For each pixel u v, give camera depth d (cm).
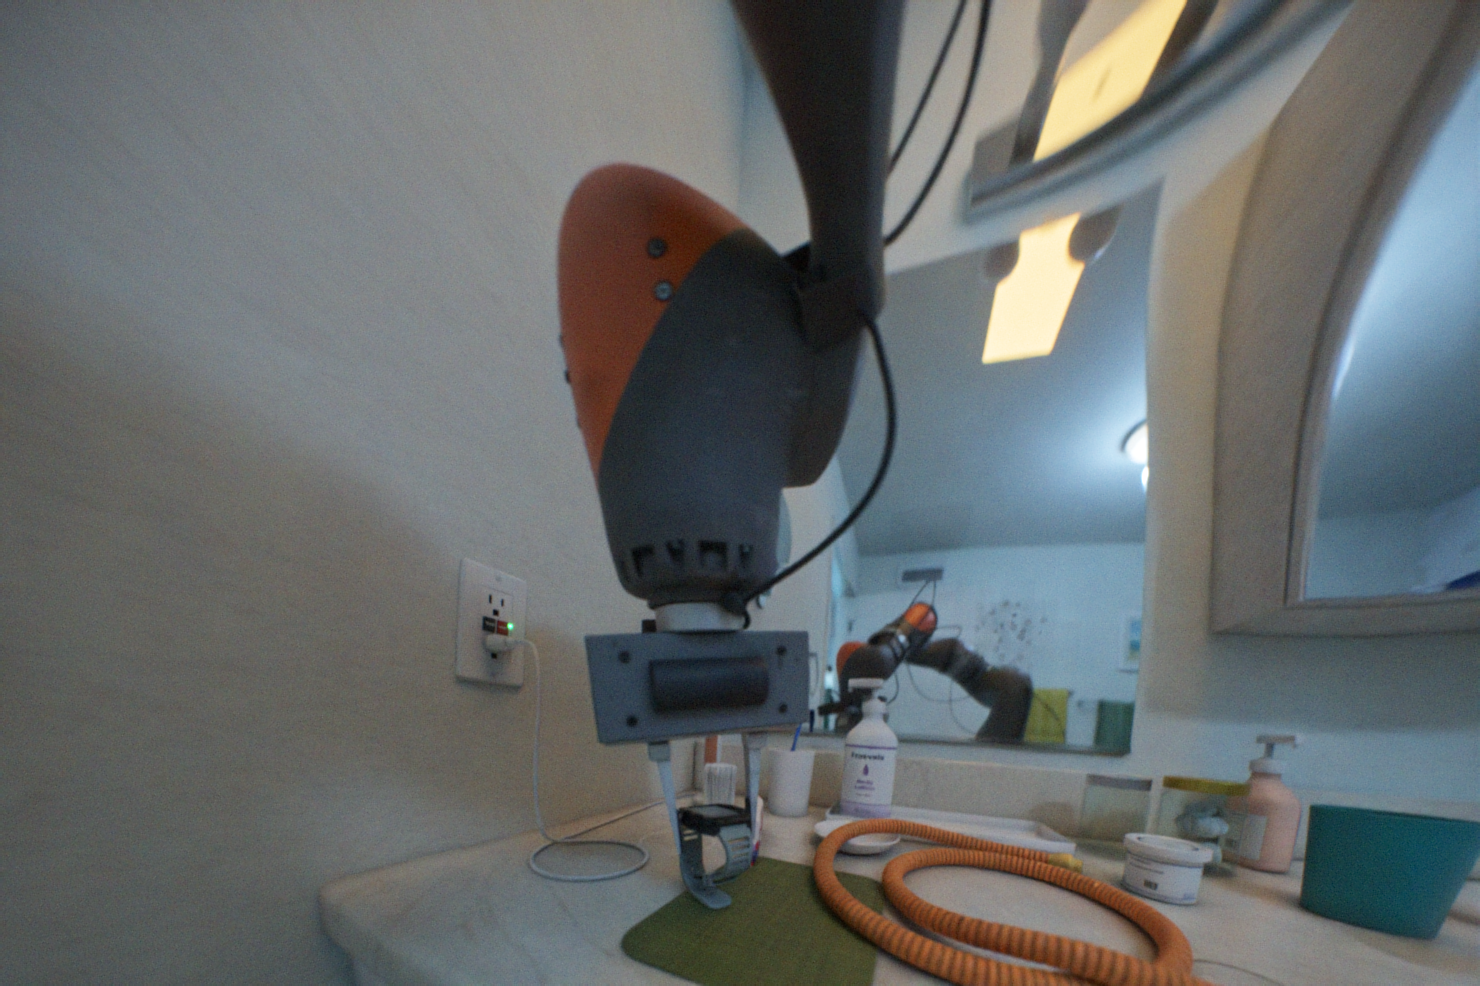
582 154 33.8
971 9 49.0
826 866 29.5
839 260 13.2
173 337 15.7
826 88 9.6
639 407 14.9
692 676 20.3
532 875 28.7
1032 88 41.7
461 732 32.7
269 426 18.3
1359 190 30.9
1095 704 50.2
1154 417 44.7
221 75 17.2
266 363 17.9
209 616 17.2
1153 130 41.9
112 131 15.2
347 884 23.2
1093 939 22.9
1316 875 25.6
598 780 50.0
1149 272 42.8
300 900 22.0
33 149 14.2
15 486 13.4
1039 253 47.2
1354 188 31.2
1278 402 34.0
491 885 26.2
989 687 55.2
